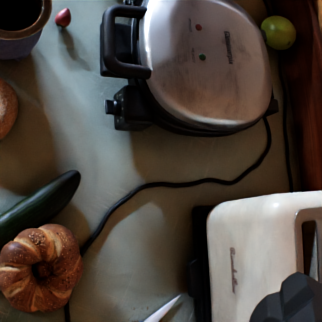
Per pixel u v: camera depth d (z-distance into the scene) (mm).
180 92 476
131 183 530
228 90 504
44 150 482
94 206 500
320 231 423
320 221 426
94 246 490
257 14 718
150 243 527
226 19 529
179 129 518
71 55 521
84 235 487
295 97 696
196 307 542
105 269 491
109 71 484
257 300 416
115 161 525
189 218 563
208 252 512
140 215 528
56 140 492
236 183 614
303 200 428
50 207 437
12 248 390
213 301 494
